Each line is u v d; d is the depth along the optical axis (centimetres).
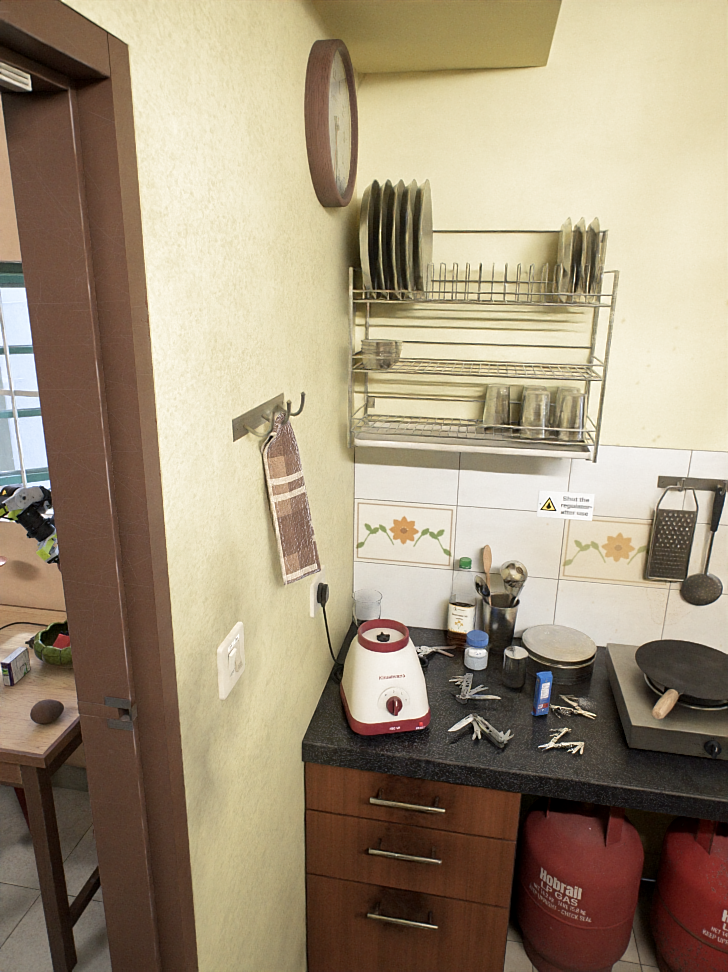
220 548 97.1
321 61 122.5
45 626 216.6
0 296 211.1
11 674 183.9
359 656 157.5
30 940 193.5
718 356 168.4
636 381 173.7
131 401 71.7
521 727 160.0
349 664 161.7
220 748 102.7
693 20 149.8
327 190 132.9
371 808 156.9
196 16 78.5
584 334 172.8
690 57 151.9
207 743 97.3
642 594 189.3
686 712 153.1
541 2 121.7
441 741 154.7
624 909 171.9
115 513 75.5
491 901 158.1
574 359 175.0
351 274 156.0
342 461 178.1
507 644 190.8
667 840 179.7
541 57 151.5
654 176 159.8
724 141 155.2
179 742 87.9
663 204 161.1
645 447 177.9
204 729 95.8
